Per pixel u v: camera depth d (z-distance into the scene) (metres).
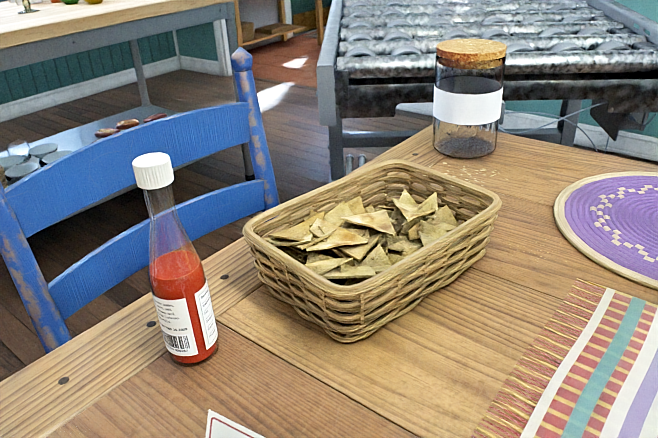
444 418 0.401
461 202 0.603
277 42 5.347
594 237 0.599
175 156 0.761
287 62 4.580
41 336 0.633
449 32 1.635
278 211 0.560
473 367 0.445
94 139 2.427
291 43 5.270
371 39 1.640
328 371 0.450
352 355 0.465
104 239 2.131
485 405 0.410
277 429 0.400
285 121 3.254
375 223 0.558
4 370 1.508
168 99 3.795
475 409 0.407
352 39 1.611
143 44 4.250
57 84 3.801
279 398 0.426
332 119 1.483
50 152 2.132
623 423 0.385
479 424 0.395
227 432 0.347
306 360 0.462
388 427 0.397
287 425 0.403
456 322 0.495
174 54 4.503
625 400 0.403
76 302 0.668
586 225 0.620
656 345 0.451
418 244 0.555
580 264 0.564
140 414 0.418
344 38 1.690
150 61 4.343
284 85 3.954
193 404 0.425
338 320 0.465
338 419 0.406
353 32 1.685
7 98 3.559
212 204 0.813
